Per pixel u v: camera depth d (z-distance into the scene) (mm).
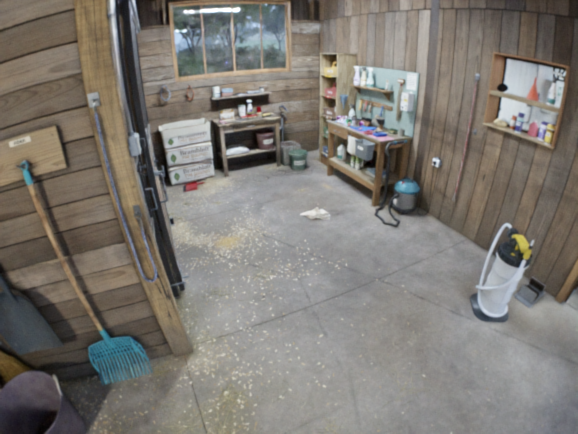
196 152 4396
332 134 4391
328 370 1861
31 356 1423
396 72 3472
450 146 3073
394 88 3589
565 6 1457
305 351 2004
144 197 1887
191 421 1519
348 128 3873
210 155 4506
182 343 1894
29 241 1187
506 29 2043
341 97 4211
